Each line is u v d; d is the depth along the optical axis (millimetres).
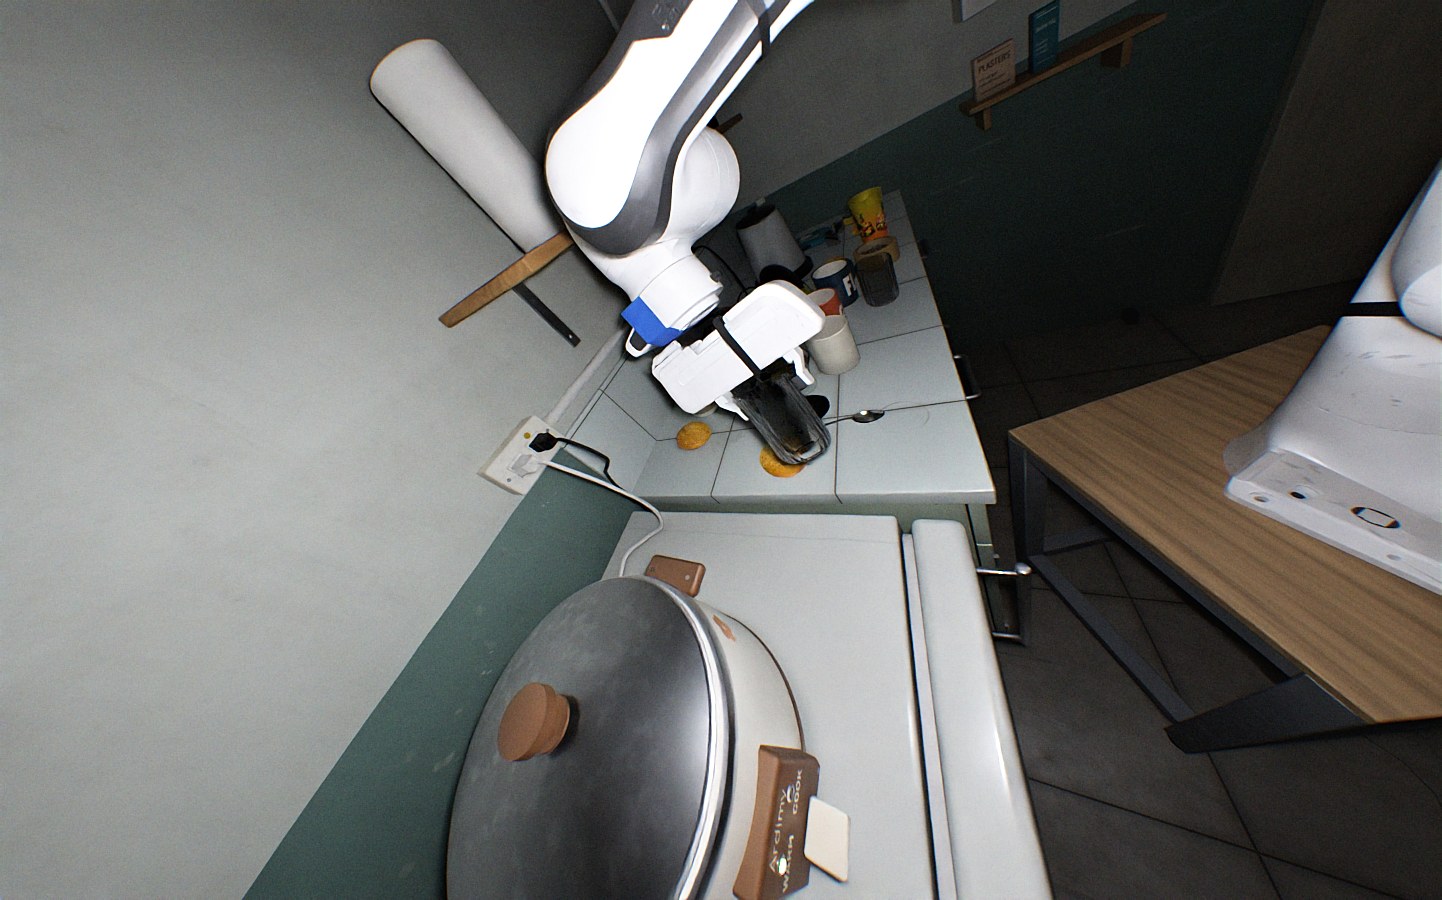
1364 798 537
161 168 325
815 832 240
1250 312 1088
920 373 548
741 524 513
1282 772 580
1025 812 238
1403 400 275
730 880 202
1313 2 715
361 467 394
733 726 228
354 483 387
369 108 469
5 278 259
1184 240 1068
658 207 233
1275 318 1043
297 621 337
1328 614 320
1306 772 571
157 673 276
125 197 306
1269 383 457
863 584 379
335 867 327
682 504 661
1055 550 821
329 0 457
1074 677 755
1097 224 1091
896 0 856
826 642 358
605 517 648
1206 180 959
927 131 1024
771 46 970
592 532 619
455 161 425
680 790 202
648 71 188
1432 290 199
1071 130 950
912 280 738
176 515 296
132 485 283
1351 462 319
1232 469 411
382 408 419
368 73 477
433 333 479
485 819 234
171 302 315
